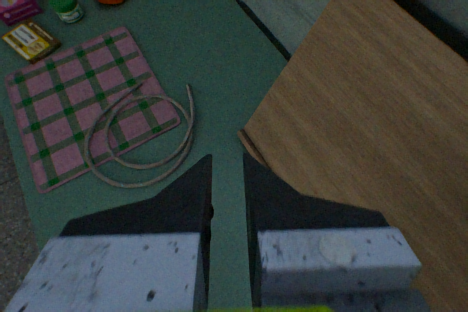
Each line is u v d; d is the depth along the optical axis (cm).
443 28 35.4
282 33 69.5
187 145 59.5
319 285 6.8
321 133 45.7
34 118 64.0
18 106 65.5
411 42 34.0
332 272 6.5
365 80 38.9
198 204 8.7
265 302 6.8
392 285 6.9
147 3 79.0
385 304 6.7
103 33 74.7
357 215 8.1
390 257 6.7
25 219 131.5
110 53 71.4
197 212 8.2
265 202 8.8
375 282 6.8
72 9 73.6
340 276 6.6
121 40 73.1
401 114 36.3
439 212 35.2
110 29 75.3
